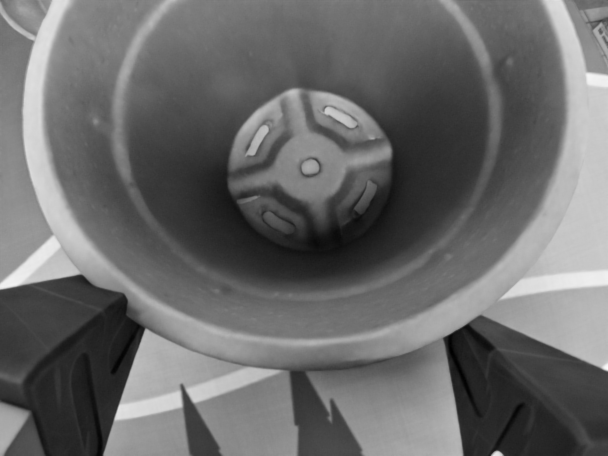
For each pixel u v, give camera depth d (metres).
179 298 0.082
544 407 0.055
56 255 0.190
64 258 0.190
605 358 0.175
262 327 0.079
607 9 0.946
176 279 0.090
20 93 0.200
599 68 0.189
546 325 0.178
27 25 0.181
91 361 0.060
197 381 0.182
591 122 0.187
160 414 0.181
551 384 0.060
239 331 0.076
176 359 0.184
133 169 0.109
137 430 0.181
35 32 0.179
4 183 0.195
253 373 0.182
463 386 0.083
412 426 0.177
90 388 0.062
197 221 0.131
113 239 0.085
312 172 0.189
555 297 0.179
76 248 0.077
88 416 0.062
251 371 0.182
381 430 0.177
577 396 0.056
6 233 0.193
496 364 0.072
